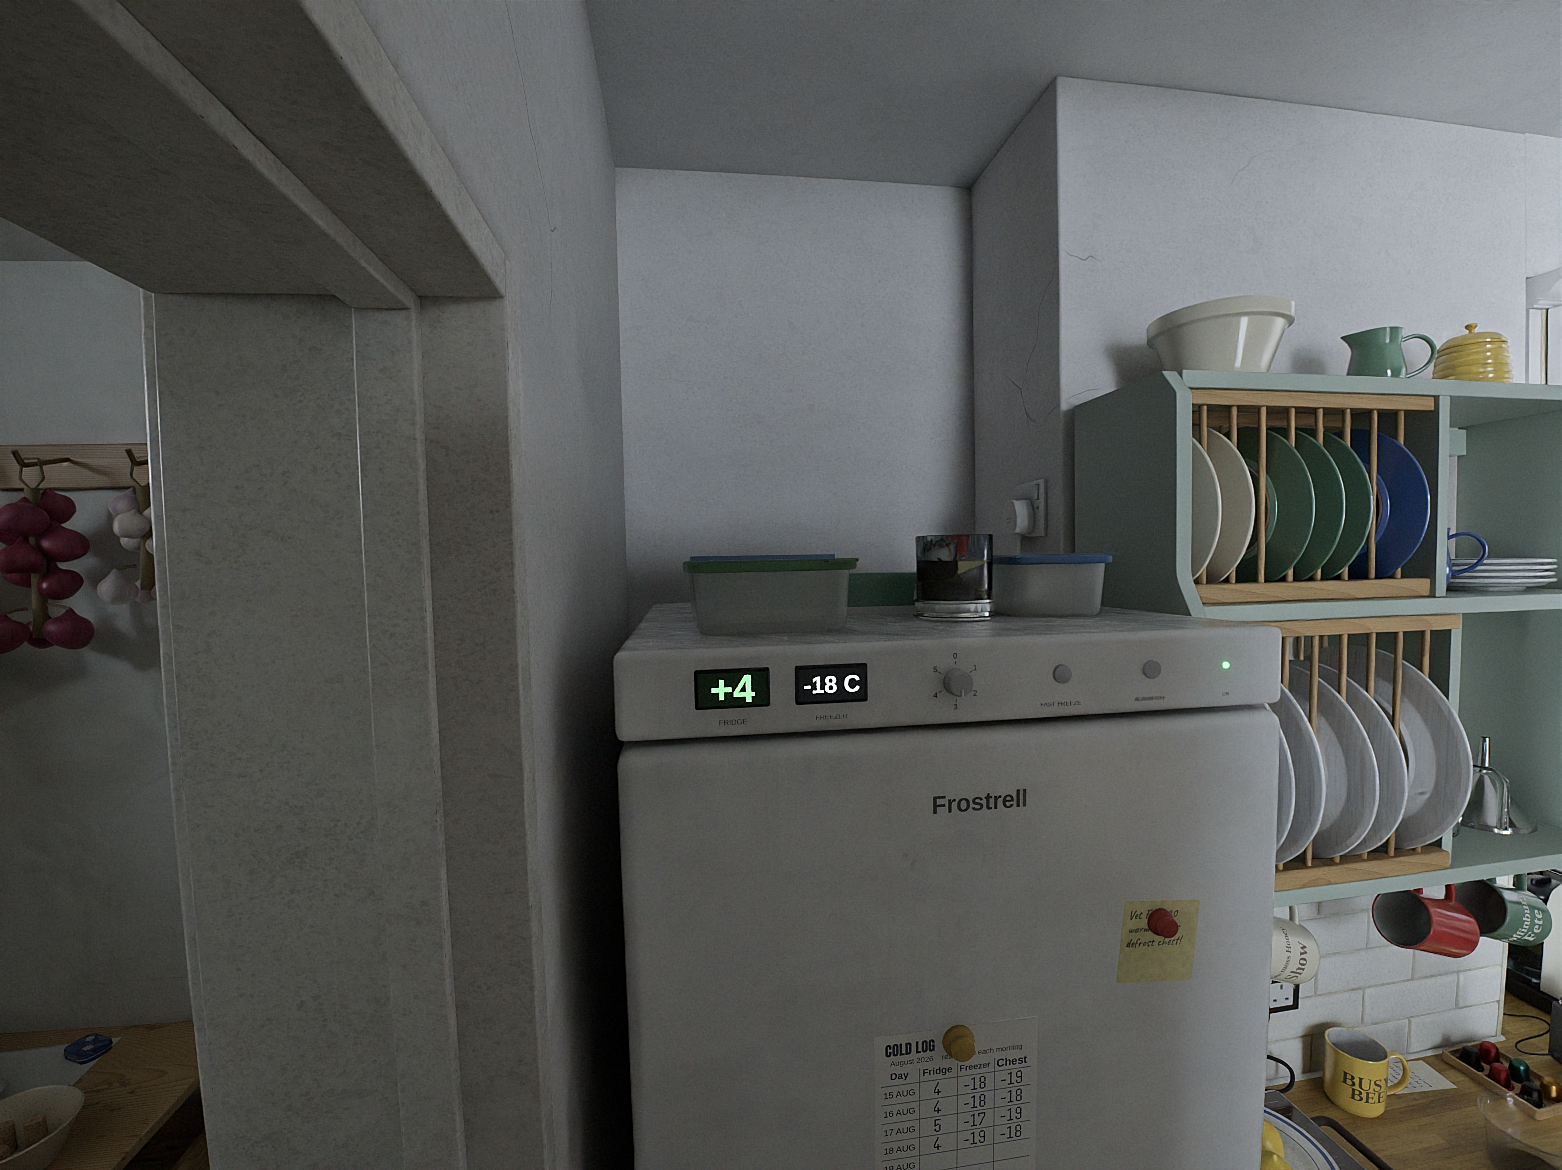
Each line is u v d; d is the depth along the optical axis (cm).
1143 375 97.7
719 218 117.5
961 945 56.0
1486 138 104.3
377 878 40.8
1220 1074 60.3
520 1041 42.5
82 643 98.1
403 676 39.4
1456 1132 94.7
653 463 118.2
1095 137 94.9
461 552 40.6
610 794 87.0
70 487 103.4
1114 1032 58.5
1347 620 77.3
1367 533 77.7
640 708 51.7
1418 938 94.0
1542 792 93.8
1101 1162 59.0
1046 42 87.6
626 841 51.9
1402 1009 109.4
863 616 78.2
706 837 52.5
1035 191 100.7
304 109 22.8
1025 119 102.7
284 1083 40.6
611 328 102.5
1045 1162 58.2
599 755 77.6
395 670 39.3
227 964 39.8
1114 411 85.6
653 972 52.5
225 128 22.2
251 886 39.8
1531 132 105.2
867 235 121.3
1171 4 81.1
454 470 40.3
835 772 53.7
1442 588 82.6
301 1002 40.6
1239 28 84.8
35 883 107.2
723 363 118.9
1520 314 106.8
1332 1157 87.9
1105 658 57.0
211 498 38.5
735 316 118.8
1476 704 102.3
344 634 39.9
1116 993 58.3
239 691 39.2
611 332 102.3
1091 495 91.2
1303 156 99.8
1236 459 75.9
